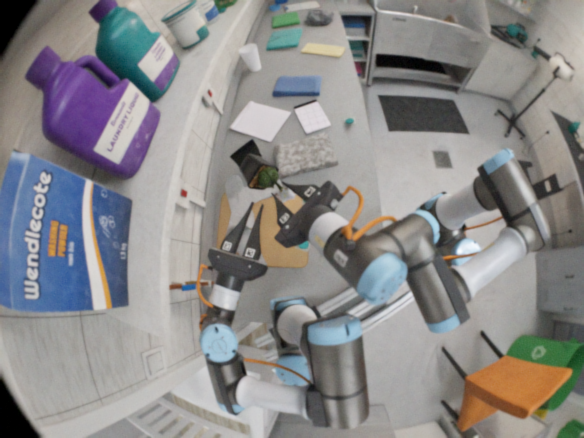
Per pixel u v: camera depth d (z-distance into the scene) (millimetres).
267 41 1014
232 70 870
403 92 1860
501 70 1258
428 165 1636
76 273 139
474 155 1613
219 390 241
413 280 245
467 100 1780
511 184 211
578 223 872
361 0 1129
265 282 666
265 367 1107
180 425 648
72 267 134
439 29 1051
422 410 1113
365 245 227
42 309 70
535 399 285
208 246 690
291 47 958
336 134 773
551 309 924
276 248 687
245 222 471
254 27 1031
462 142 1658
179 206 566
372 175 717
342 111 799
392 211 1576
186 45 358
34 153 103
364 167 727
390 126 1759
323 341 214
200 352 557
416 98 1822
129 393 224
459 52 1221
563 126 720
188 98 309
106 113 178
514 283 1277
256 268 409
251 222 715
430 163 1639
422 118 1754
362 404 192
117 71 207
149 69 257
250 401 230
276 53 960
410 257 235
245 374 302
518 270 1298
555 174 978
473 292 211
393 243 229
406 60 1756
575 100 607
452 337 1268
